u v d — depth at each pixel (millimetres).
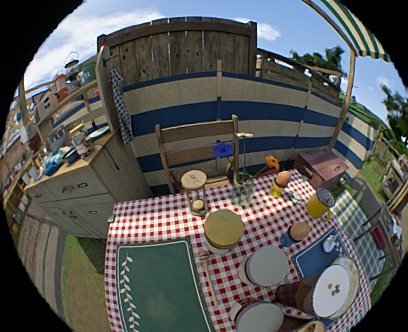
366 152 829
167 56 613
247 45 644
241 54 699
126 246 244
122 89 559
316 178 974
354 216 852
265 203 360
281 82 882
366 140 796
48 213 391
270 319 76
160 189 1215
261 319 80
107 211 550
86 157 376
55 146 413
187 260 237
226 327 114
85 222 571
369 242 485
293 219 308
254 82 782
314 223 285
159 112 748
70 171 315
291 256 225
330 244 213
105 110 473
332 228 251
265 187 410
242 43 630
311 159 1090
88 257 620
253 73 809
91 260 613
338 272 72
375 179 1269
